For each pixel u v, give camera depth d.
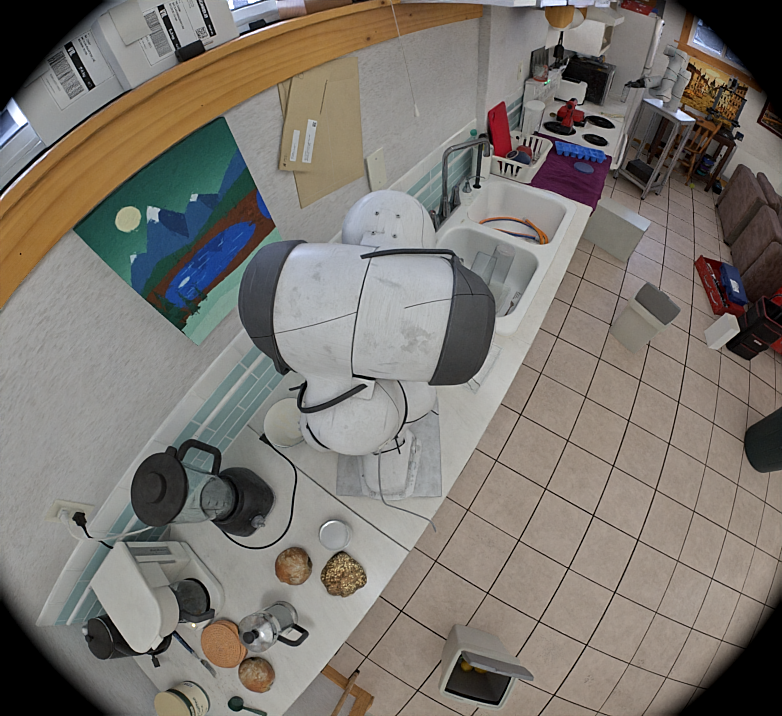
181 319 0.582
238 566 0.743
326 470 0.856
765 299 1.427
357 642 1.284
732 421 1.517
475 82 1.065
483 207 1.431
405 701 1.108
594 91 1.819
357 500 0.809
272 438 0.866
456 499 1.590
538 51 1.370
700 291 2.017
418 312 0.215
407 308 0.214
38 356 0.365
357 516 0.788
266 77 0.454
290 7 0.415
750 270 1.740
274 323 0.227
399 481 0.746
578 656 1.105
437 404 0.899
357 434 0.269
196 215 0.504
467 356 0.224
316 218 0.800
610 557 1.324
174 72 0.317
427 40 0.727
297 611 0.679
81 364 0.443
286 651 0.627
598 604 1.220
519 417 1.760
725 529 1.231
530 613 1.262
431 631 1.283
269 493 0.790
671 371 1.753
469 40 0.873
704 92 2.050
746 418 1.502
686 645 0.973
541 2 0.481
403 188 1.048
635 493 1.456
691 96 2.203
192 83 0.362
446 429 0.876
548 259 1.109
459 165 1.317
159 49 0.304
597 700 0.952
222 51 0.350
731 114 1.992
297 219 0.746
